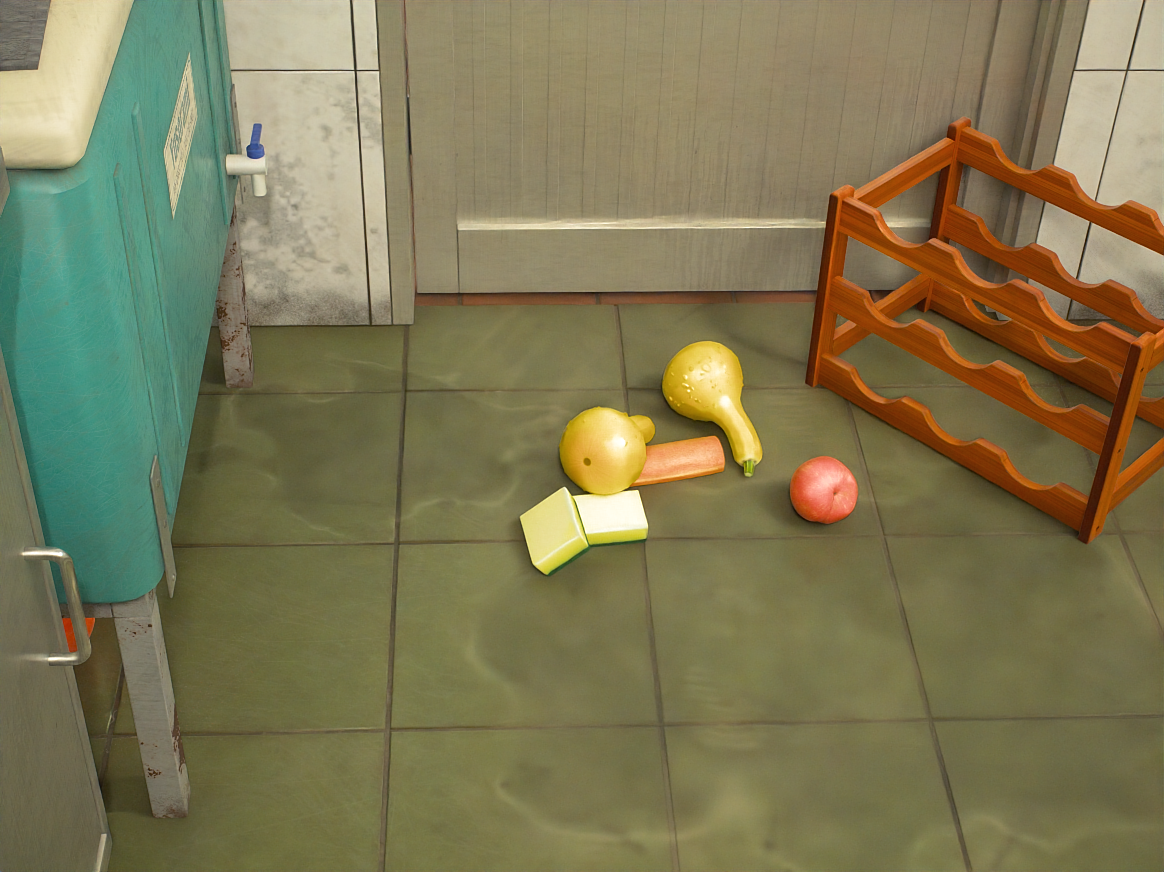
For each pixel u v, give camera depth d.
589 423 2.180
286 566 2.154
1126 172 2.433
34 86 1.354
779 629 2.094
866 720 1.992
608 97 2.406
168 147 1.705
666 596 2.131
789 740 1.963
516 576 2.151
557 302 2.592
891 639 2.086
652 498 2.266
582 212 2.518
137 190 1.553
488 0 2.308
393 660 2.041
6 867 1.347
